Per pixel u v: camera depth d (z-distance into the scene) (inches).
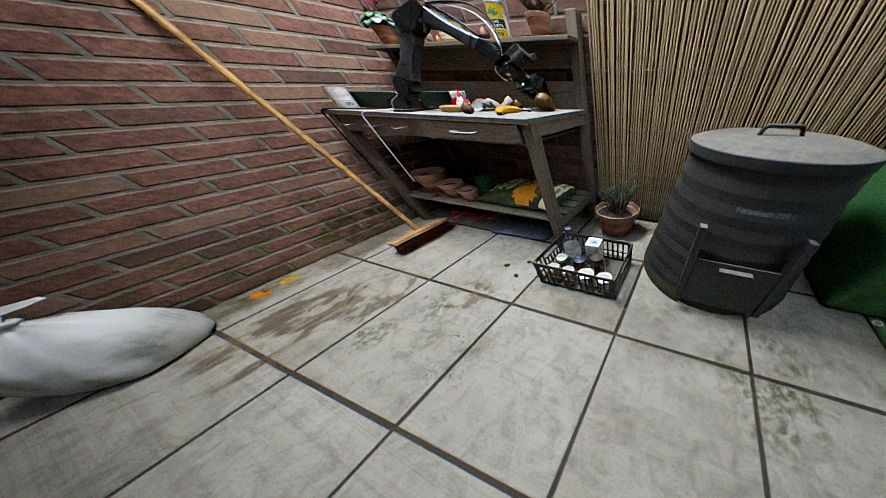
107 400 25.56
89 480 20.41
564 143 51.18
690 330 33.41
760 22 29.43
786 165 19.69
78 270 27.37
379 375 27.96
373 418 24.38
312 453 21.98
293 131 35.65
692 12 30.11
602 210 51.73
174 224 31.90
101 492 19.82
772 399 26.05
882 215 29.32
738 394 26.47
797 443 22.84
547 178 36.97
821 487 20.34
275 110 34.01
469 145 60.40
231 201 35.48
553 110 38.32
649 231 56.39
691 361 29.61
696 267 29.92
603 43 35.27
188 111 30.80
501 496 19.78
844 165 18.85
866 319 35.27
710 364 29.34
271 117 36.81
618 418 24.46
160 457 21.70
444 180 52.90
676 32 31.94
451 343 31.50
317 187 43.39
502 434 23.29
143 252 30.50
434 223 51.79
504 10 34.44
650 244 42.87
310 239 44.31
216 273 35.91
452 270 43.98
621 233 52.69
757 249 26.18
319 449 22.22
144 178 29.38
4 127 22.88
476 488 20.16
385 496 19.71
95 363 24.79
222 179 34.32
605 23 34.03
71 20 24.15
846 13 26.87
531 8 32.14
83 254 27.39
